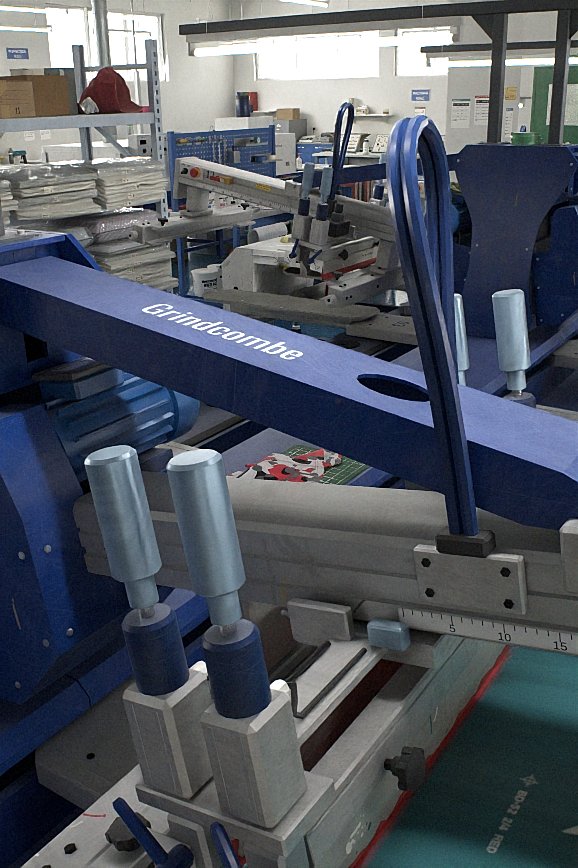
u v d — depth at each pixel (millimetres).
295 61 16328
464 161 2973
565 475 680
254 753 592
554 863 757
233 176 3577
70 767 1171
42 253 1100
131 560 615
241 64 16925
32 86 4078
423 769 750
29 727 1196
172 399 1200
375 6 15039
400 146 696
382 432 764
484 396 809
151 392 1173
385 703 798
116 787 868
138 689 653
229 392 850
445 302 889
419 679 825
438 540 738
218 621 588
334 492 924
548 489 692
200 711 661
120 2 14270
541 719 957
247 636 590
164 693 643
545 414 785
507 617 751
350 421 780
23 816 1216
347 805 708
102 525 614
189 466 550
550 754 898
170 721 636
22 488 996
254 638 593
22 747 1175
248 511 911
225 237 9957
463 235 3087
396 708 786
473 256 2999
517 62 5057
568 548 676
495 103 2926
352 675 768
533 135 2887
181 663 651
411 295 679
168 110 15743
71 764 1177
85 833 808
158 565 630
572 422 774
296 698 682
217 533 563
